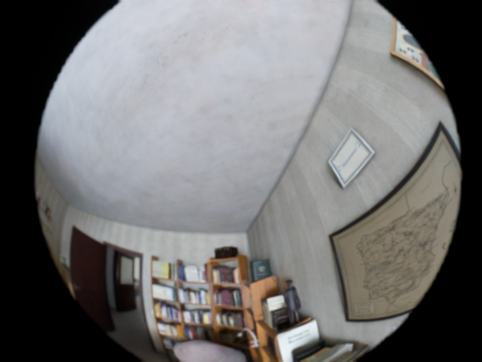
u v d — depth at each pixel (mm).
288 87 552
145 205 1231
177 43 316
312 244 632
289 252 853
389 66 153
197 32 300
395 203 225
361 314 158
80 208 1256
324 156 605
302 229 747
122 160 714
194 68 431
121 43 177
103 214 1429
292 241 838
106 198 1052
